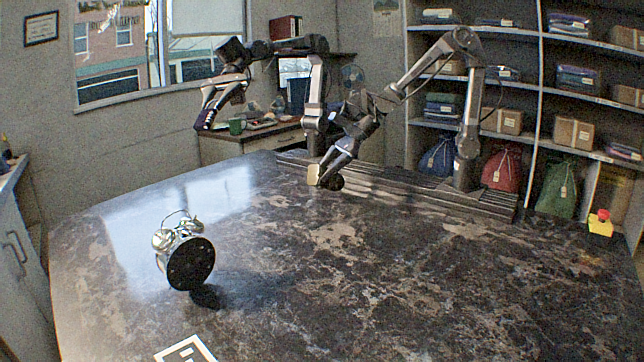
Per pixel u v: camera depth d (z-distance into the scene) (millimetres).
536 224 647
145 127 1691
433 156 2252
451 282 498
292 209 820
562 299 391
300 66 2444
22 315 384
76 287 466
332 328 424
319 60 1013
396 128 2806
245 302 481
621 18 1106
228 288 515
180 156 1937
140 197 938
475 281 490
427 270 540
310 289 513
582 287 401
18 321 347
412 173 928
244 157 1333
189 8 1731
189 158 1996
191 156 2005
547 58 1678
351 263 581
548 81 1735
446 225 693
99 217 789
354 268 566
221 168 1198
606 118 1469
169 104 1787
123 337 371
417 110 2335
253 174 1107
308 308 468
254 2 2065
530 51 1755
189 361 351
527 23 1683
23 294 450
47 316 574
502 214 682
